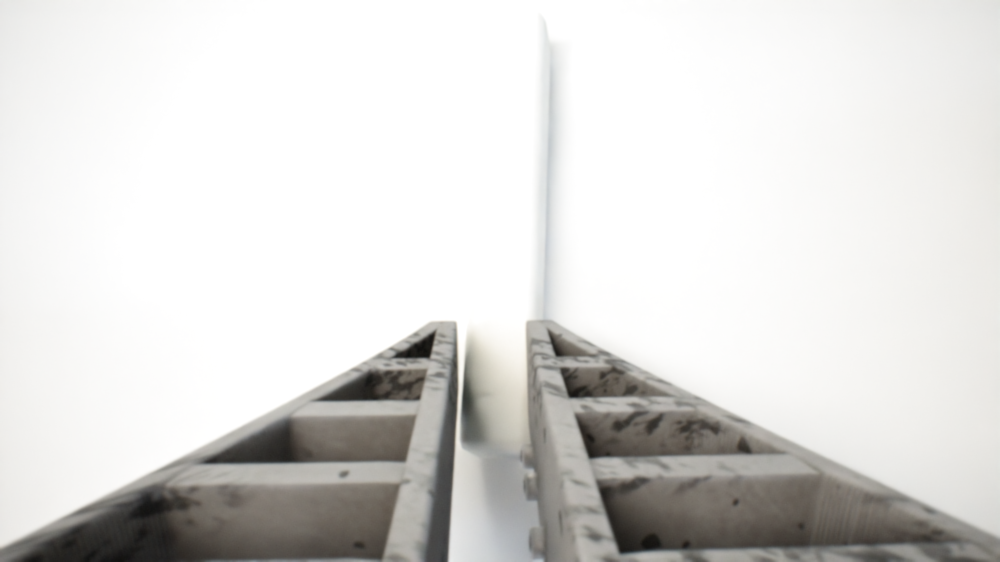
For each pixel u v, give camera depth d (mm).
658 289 107
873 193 107
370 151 127
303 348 114
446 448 66
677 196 113
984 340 96
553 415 64
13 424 119
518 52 116
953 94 111
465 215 118
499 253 102
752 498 54
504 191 106
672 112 119
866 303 101
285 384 112
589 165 118
